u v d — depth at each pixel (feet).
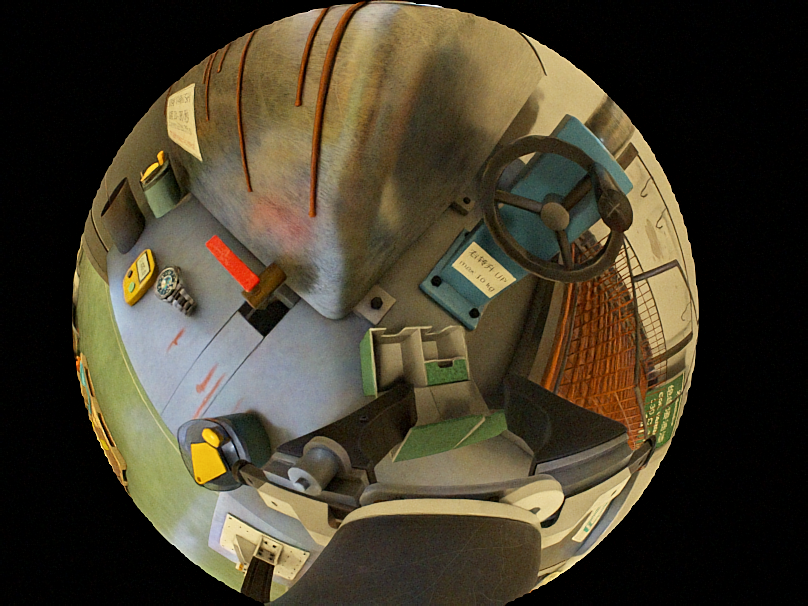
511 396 0.350
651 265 0.811
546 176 0.428
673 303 0.665
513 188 0.527
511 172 1.260
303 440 0.296
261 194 0.433
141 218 0.698
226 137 0.324
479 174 1.432
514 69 0.223
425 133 0.269
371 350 0.669
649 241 0.730
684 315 0.491
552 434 0.205
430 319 0.972
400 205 0.448
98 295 2.109
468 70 0.170
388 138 0.229
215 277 0.811
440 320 0.981
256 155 0.330
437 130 0.290
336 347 0.848
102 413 1.298
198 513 1.802
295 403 0.749
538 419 0.273
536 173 0.442
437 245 1.113
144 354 0.610
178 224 0.829
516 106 0.558
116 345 2.210
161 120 0.419
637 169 0.460
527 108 0.827
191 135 0.381
